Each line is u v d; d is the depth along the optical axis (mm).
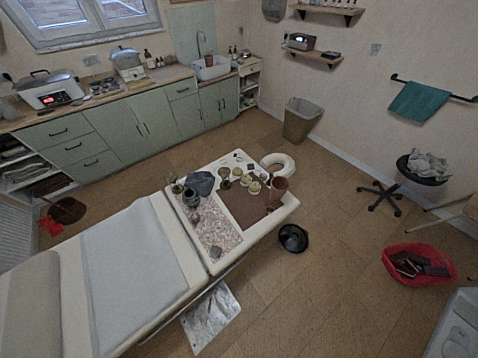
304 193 1819
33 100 1331
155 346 1112
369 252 1426
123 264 874
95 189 1955
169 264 840
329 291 1266
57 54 1484
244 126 2634
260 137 2449
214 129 2613
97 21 1546
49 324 679
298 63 2005
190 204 971
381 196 1649
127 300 776
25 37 1353
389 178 1797
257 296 1263
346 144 2004
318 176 1959
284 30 1952
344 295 1248
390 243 1466
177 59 2066
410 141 1508
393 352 1057
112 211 1764
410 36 1223
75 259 902
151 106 1785
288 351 1076
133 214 1042
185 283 795
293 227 1481
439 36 1124
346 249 1448
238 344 1105
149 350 1102
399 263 1356
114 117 1643
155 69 1899
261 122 2686
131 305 764
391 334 1108
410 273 1216
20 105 1462
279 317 1182
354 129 1848
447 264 1222
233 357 1068
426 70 1239
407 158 1381
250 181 1141
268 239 1525
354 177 1931
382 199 1633
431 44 1165
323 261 1396
